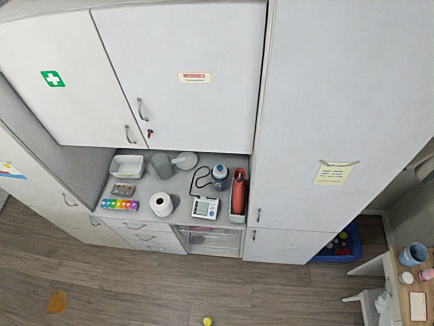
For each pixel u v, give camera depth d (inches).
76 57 28.75
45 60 29.32
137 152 67.49
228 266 82.39
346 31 17.97
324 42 18.97
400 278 49.50
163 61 28.40
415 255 51.34
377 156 29.87
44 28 25.62
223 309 74.90
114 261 84.84
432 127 24.73
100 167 60.05
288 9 17.23
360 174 33.46
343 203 40.94
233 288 78.35
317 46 19.33
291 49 19.84
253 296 76.64
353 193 37.90
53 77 31.56
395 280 50.73
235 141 39.13
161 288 79.26
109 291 79.06
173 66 28.85
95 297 77.99
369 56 19.37
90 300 77.44
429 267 50.71
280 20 17.98
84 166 53.60
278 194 40.48
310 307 73.65
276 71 21.72
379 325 54.28
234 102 32.51
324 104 24.18
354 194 38.12
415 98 22.05
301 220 48.43
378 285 75.51
